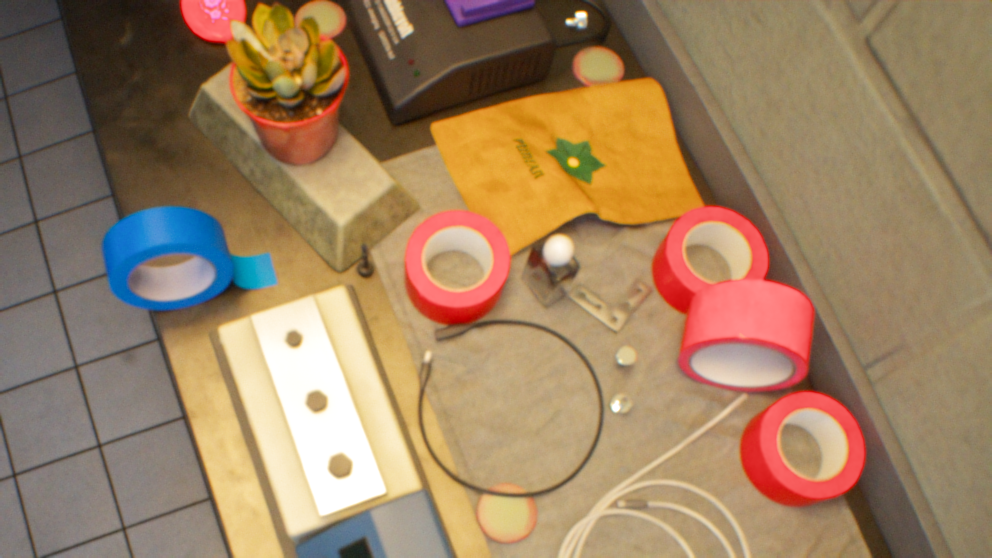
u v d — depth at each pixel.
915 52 0.496
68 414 1.650
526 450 0.699
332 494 0.604
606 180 0.756
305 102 0.641
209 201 0.757
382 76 0.752
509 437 0.702
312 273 0.740
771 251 0.699
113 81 0.790
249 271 0.737
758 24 0.622
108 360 1.677
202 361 0.720
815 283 0.672
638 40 0.777
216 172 0.764
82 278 1.721
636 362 0.718
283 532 0.673
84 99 1.831
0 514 1.602
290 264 0.742
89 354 1.681
